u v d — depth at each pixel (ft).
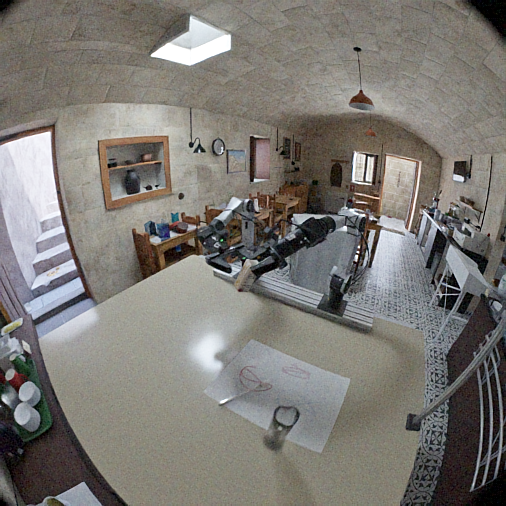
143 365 2.181
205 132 9.065
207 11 2.748
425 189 13.459
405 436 1.113
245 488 0.988
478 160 5.214
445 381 3.549
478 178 5.491
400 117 10.305
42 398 1.531
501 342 1.697
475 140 4.523
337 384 1.926
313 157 19.015
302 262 7.613
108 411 1.531
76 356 2.095
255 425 1.586
